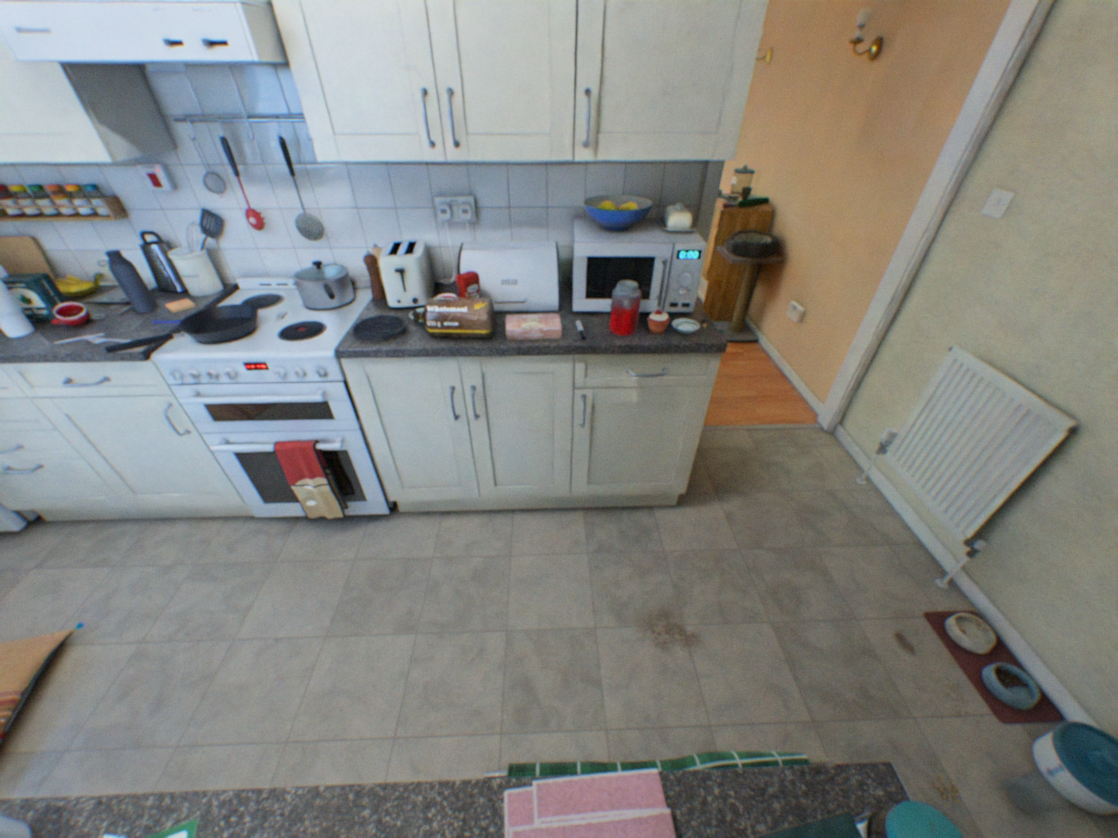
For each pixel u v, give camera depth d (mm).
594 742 1385
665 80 1296
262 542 1969
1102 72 1322
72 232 1775
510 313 1682
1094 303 1352
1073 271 1404
